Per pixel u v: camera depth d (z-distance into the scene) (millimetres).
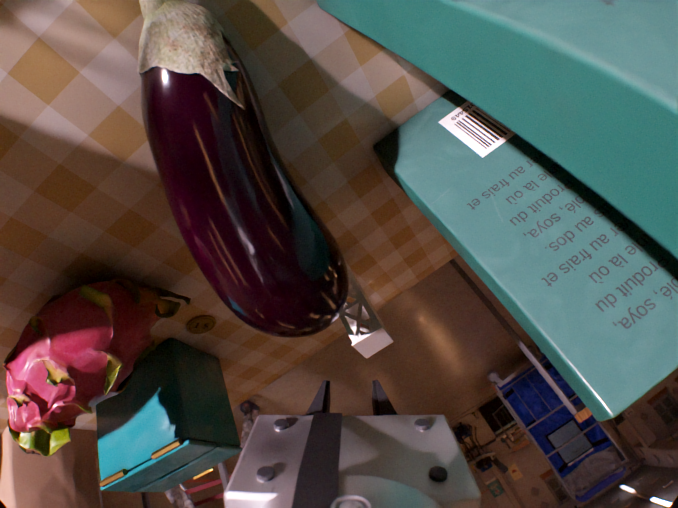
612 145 64
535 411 4013
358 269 369
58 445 187
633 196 66
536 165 198
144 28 141
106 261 238
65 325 198
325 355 2201
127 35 157
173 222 240
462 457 119
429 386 3750
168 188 164
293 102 217
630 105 55
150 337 241
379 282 404
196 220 165
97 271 241
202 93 142
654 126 53
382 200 311
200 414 292
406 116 259
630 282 150
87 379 198
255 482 110
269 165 169
